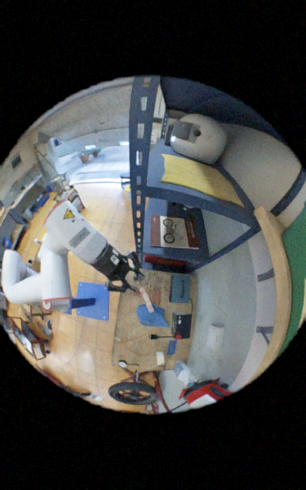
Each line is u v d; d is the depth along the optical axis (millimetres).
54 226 139
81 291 1142
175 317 489
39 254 1235
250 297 229
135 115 69
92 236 193
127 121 1103
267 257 197
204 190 214
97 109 555
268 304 144
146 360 386
